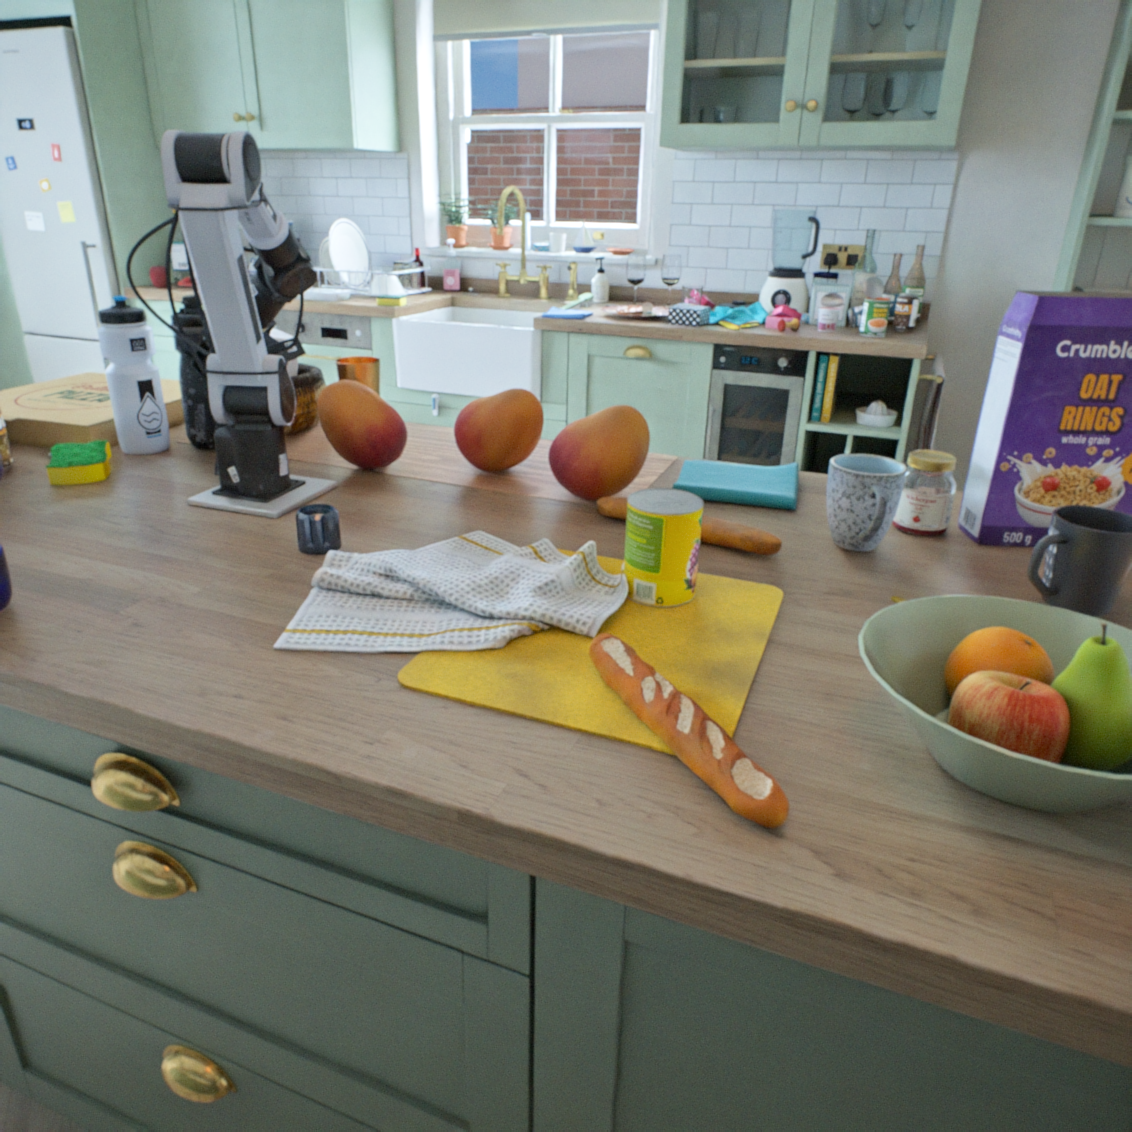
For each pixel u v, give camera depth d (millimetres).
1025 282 2838
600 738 652
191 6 3289
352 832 702
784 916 503
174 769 766
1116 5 2502
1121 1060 451
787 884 516
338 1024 812
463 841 585
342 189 3667
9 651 760
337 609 833
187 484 1197
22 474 1226
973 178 2789
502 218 3136
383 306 3101
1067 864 536
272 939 804
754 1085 629
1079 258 2744
